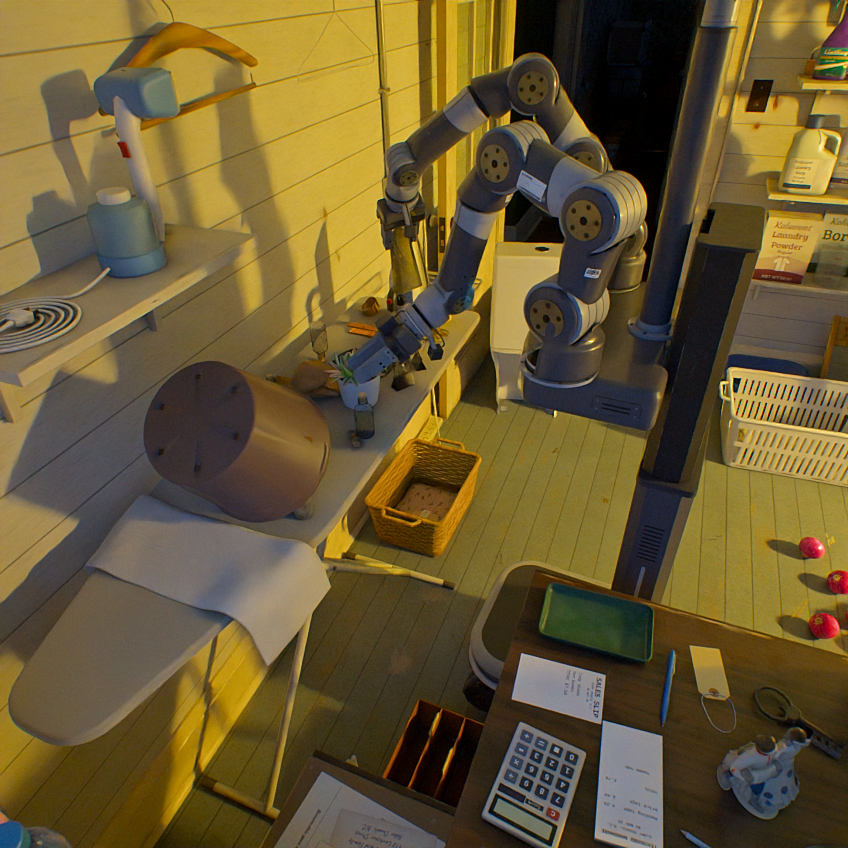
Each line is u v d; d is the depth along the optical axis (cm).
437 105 210.8
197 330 132.9
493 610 173.0
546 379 100.1
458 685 182.0
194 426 94.8
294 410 103.6
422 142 115.9
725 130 253.8
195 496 117.6
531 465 261.1
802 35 230.0
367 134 184.3
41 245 96.1
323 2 150.9
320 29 152.0
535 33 394.2
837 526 228.5
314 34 150.2
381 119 190.5
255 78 133.8
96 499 116.5
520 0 368.8
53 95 93.0
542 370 98.1
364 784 107.4
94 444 113.4
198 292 130.8
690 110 90.2
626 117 680.3
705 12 84.4
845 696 99.0
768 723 95.9
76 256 102.1
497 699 100.2
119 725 135.2
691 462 113.1
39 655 90.8
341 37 161.2
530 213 475.8
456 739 156.3
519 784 88.2
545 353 96.1
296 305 167.1
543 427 282.3
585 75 599.2
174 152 117.0
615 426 281.4
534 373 99.9
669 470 114.8
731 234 94.0
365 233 196.0
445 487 249.7
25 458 101.0
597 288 90.4
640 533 124.1
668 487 115.1
